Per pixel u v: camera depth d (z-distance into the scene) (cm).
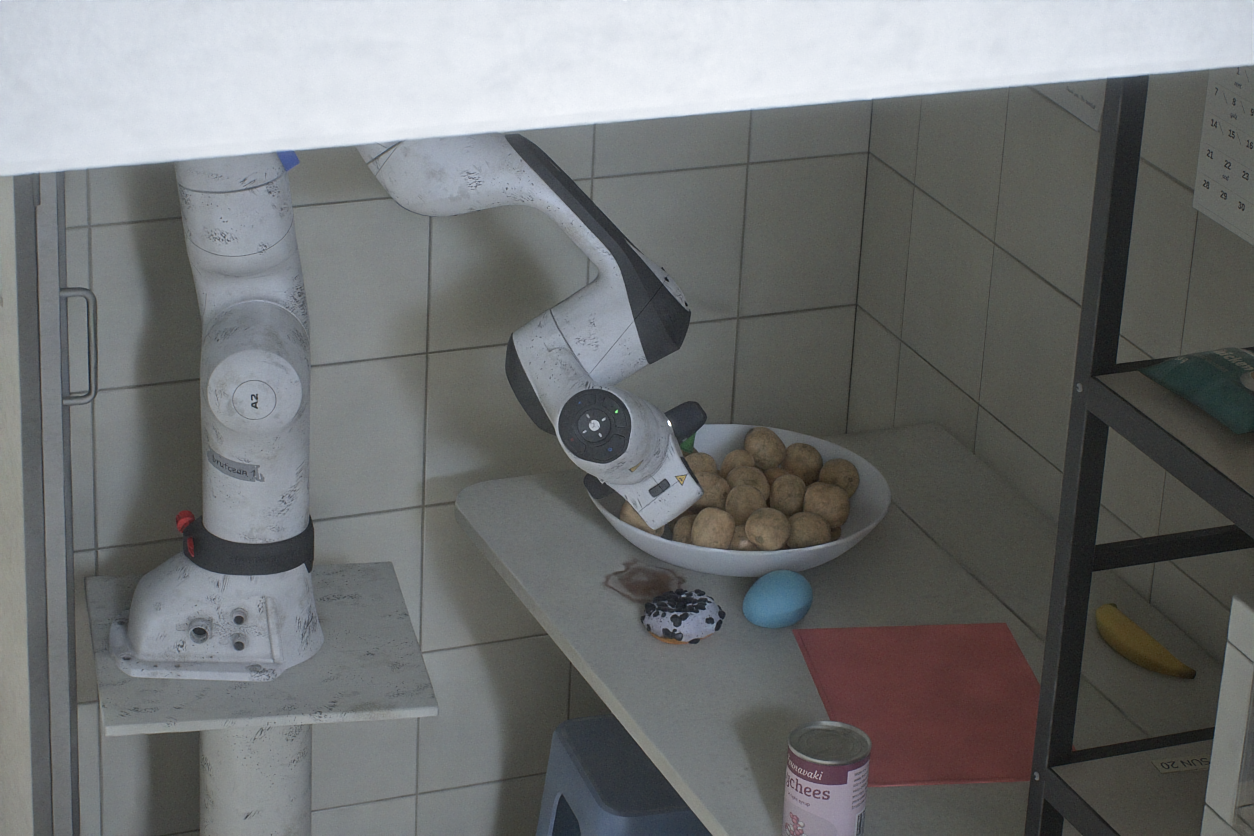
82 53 65.2
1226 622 341.6
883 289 406.0
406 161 315.3
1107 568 284.3
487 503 370.2
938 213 390.2
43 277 332.6
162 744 400.2
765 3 70.6
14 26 64.5
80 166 66.2
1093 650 344.4
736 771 318.3
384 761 413.4
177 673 345.1
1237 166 326.8
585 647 340.0
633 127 391.5
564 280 396.1
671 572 356.4
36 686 350.4
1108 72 74.7
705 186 398.5
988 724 328.6
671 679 334.6
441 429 397.8
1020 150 370.1
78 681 392.4
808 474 369.2
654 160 394.4
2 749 365.5
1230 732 267.5
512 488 374.1
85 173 367.6
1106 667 341.1
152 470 385.2
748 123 397.3
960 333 388.6
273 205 330.2
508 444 402.2
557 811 391.7
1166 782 287.8
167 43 65.8
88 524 384.8
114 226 371.4
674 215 398.4
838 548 351.9
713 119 395.2
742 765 319.4
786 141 400.3
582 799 372.9
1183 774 289.2
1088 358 274.1
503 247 391.2
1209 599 344.1
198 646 346.5
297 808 358.4
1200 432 264.6
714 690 332.9
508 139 318.2
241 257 330.5
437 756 416.2
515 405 400.4
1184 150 338.4
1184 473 262.2
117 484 384.2
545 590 351.4
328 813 413.3
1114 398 271.0
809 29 71.2
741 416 413.5
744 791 314.9
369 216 382.9
